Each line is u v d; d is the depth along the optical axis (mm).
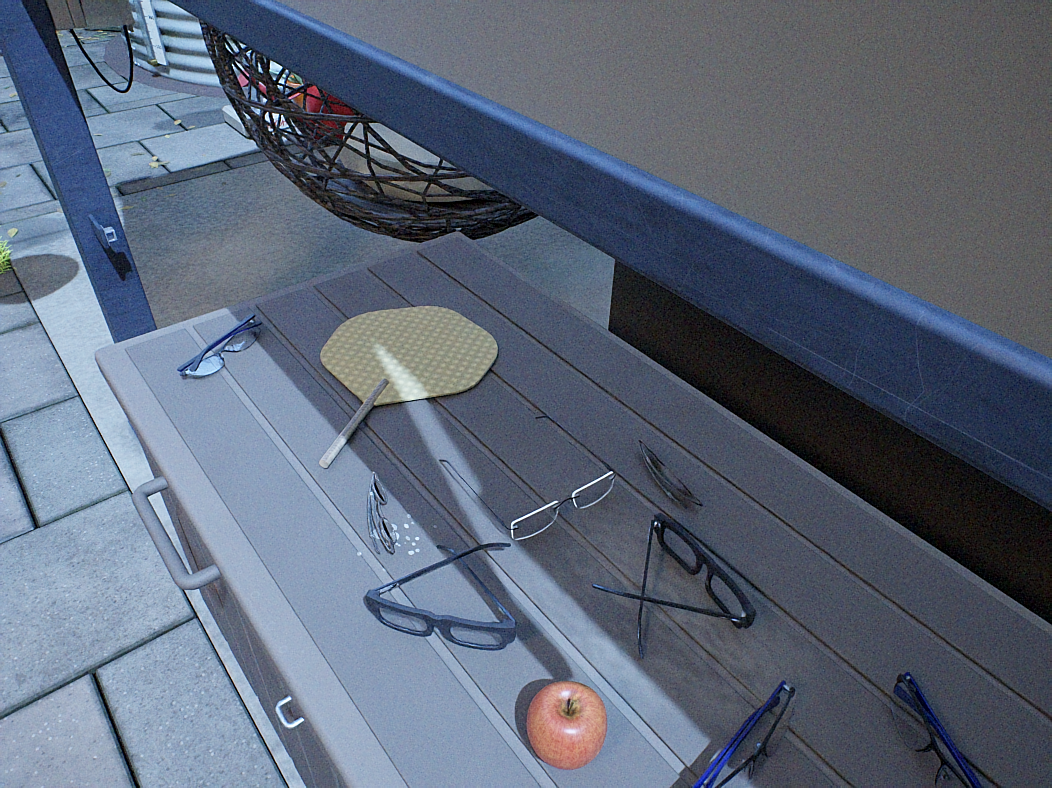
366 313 1112
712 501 843
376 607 696
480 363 1022
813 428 1224
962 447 193
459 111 313
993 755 629
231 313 1115
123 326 1580
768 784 607
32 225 2573
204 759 1205
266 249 2474
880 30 176
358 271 1214
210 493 846
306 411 948
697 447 910
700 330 1342
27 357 2005
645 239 255
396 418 941
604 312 2221
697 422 945
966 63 165
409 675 675
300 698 665
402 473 875
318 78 406
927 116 175
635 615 727
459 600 737
